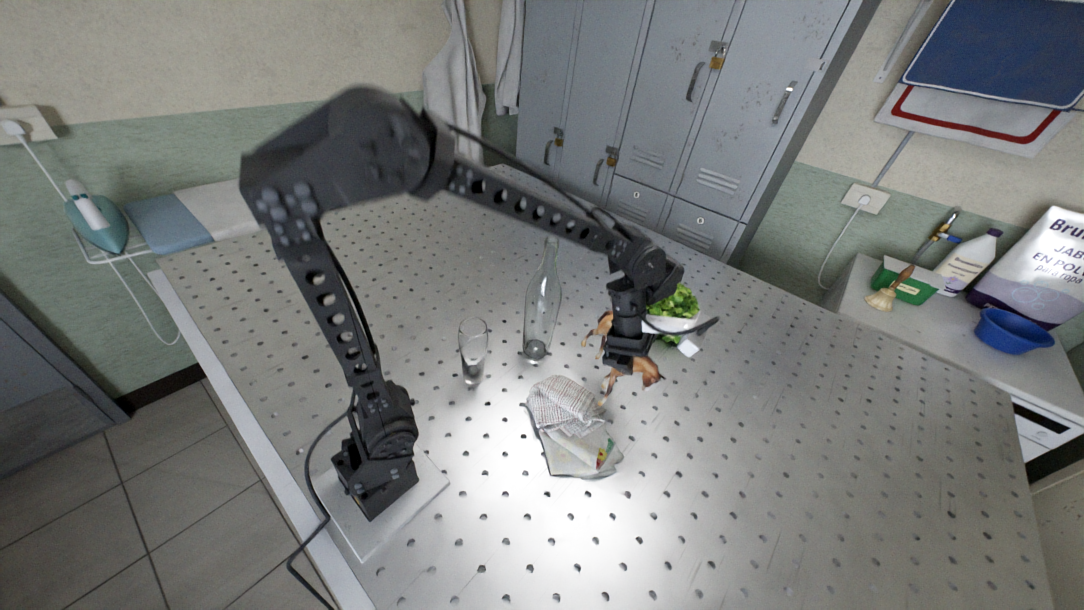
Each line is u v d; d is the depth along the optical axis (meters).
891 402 0.891
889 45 1.305
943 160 1.340
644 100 1.474
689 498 0.666
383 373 0.801
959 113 1.194
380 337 0.886
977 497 0.726
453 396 0.776
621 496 0.656
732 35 1.210
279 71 1.415
